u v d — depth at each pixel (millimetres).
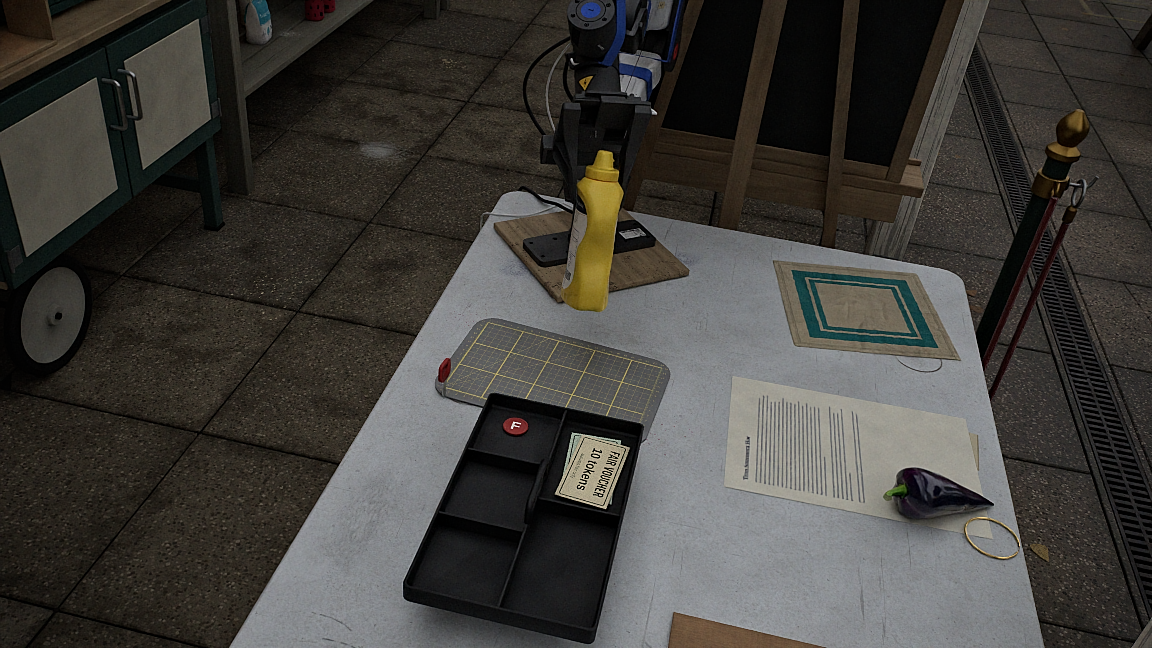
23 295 2115
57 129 2051
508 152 3459
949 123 4062
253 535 1948
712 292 1444
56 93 2031
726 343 1341
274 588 942
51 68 2029
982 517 1105
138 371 2321
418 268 2795
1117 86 4635
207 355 2393
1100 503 2259
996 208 3453
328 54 4055
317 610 926
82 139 2137
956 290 1512
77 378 2281
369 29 4338
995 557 1059
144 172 2396
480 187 3228
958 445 1208
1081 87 4577
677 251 1531
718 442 1173
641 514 1065
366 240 2892
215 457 2113
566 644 920
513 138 3557
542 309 1367
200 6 2494
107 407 2211
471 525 959
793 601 987
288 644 893
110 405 2217
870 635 961
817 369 1312
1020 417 2487
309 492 2055
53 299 2228
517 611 871
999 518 1111
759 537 1054
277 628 905
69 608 1772
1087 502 2251
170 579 1843
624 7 1204
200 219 2903
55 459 2066
